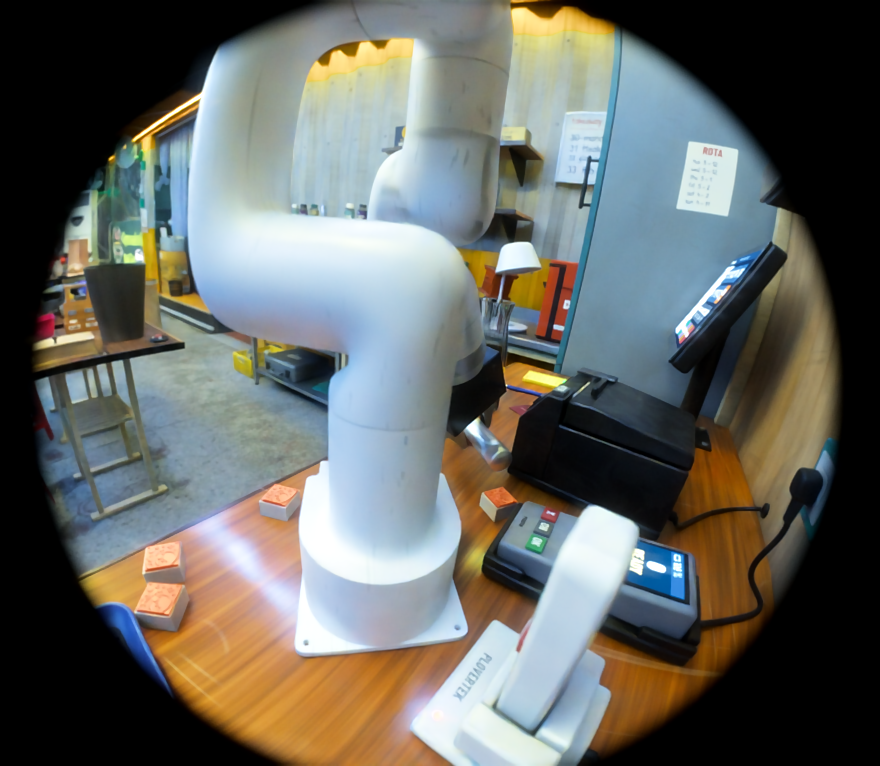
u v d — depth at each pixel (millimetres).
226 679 203
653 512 368
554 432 420
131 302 1261
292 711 194
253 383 2862
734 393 704
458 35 184
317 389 2527
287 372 2597
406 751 181
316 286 177
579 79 1484
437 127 244
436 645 252
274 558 307
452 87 231
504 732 162
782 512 361
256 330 204
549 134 1619
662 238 755
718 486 499
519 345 1444
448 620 267
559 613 137
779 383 501
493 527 381
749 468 527
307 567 239
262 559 304
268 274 180
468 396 386
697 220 706
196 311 4220
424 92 239
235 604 258
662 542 378
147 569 248
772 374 545
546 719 166
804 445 358
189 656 211
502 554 308
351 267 173
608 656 251
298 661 226
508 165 1775
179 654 210
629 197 770
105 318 1209
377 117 2158
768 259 421
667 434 363
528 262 1415
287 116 205
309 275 176
